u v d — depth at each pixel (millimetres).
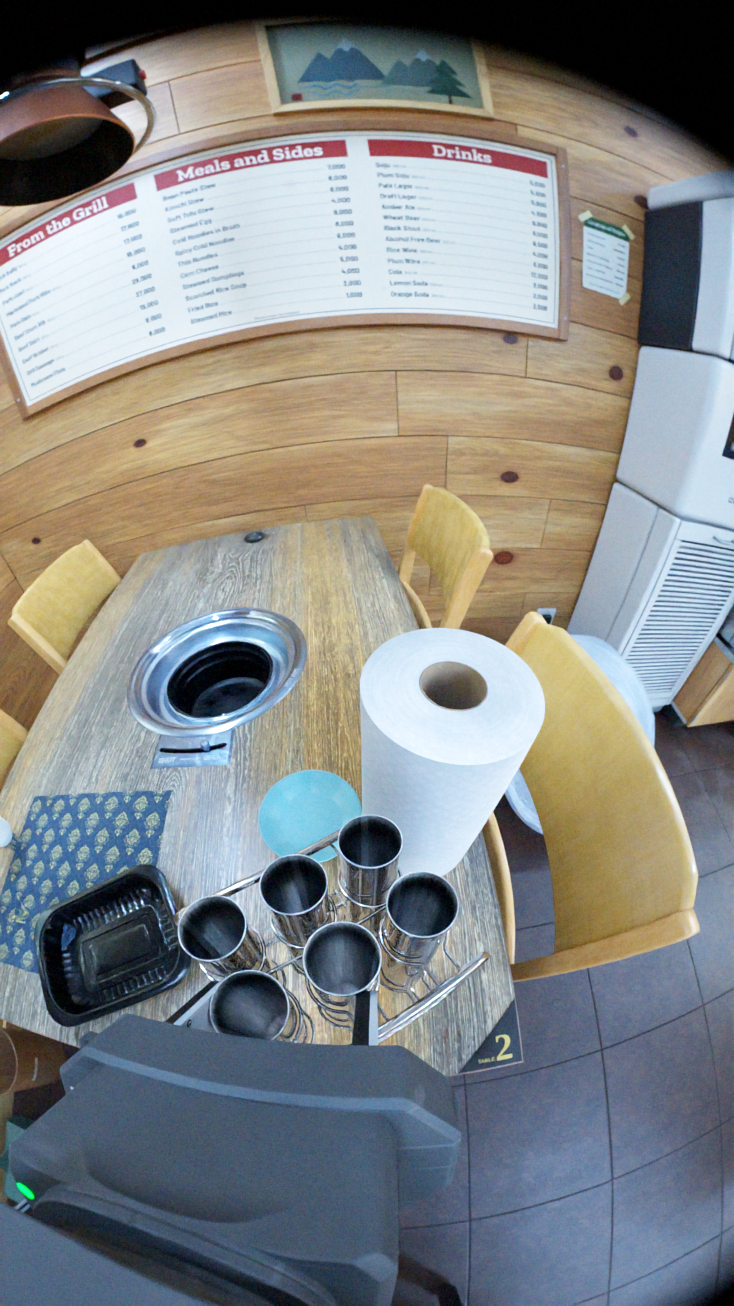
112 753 545
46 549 1042
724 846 828
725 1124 300
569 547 1030
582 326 501
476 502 957
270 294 539
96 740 568
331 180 307
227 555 941
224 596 795
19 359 562
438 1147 55
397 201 339
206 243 425
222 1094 67
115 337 580
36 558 1062
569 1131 488
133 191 287
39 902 395
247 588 802
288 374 708
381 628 645
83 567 949
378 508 997
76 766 538
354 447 859
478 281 472
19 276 385
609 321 465
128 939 359
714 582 731
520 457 830
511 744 197
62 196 129
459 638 260
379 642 621
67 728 598
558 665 410
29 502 905
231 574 861
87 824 466
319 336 631
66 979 325
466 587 624
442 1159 54
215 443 845
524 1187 419
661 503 655
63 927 360
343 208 364
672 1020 577
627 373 561
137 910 381
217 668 775
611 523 883
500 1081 630
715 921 697
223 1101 65
